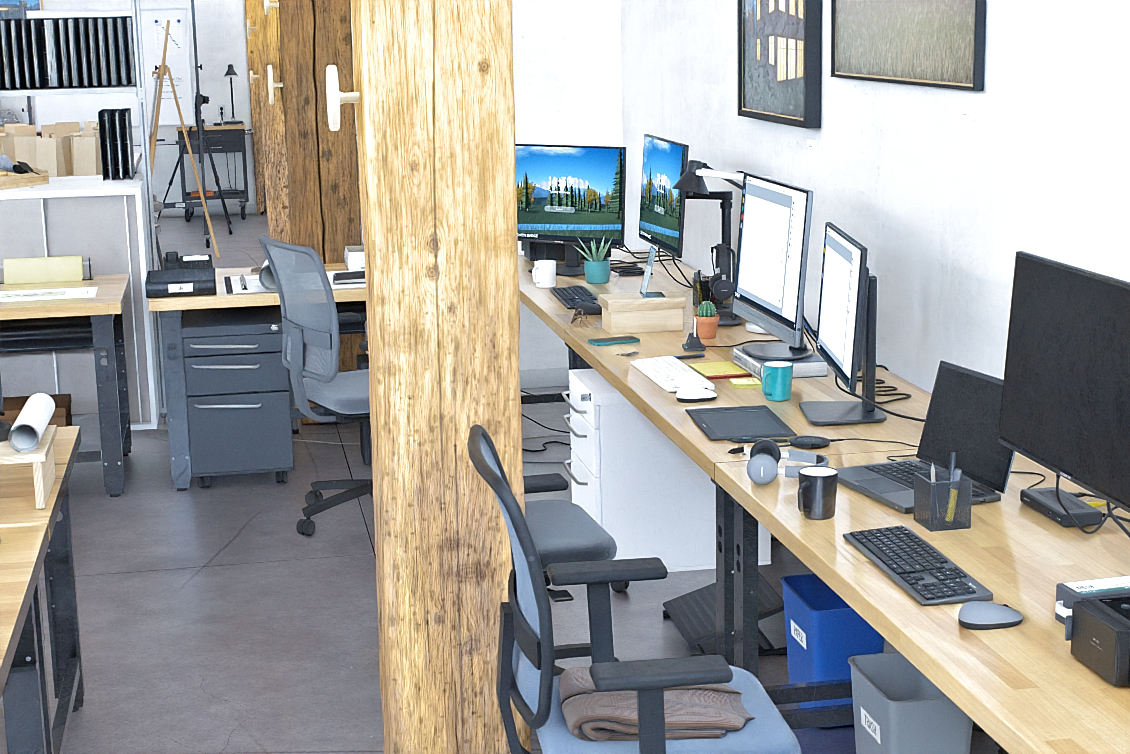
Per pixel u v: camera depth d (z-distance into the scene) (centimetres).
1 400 390.4
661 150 639.3
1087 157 391.9
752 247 521.0
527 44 828.4
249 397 678.6
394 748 375.2
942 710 383.9
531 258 742.8
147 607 551.9
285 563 593.2
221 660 505.2
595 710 328.0
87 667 501.9
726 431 437.3
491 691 376.4
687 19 716.4
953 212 465.9
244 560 597.5
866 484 383.2
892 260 510.7
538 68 831.6
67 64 756.6
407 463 362.9
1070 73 397.4
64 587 466.2
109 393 671.9
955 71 454.7
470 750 377.9
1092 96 388.0
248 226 1544.9
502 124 352.7
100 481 703.6
